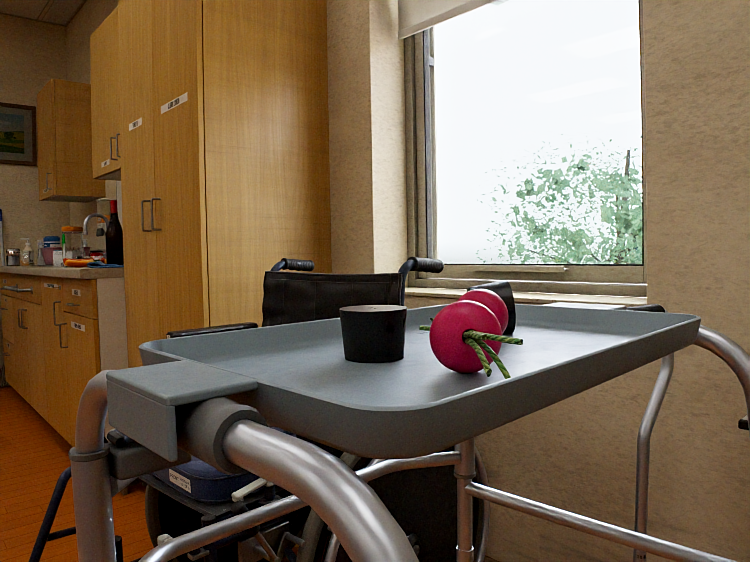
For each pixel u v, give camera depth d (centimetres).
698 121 108.2
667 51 111.7
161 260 187.1
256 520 64.2
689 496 112.4
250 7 172.7
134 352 211.3
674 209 112.5
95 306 209.6
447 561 129.8
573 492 132.0
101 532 45.1
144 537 184.1
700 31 106.8
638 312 60.6
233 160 170.4
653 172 115.3
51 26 439.1
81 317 221.3
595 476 127.7
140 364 207.1
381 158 181.9
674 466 114.5
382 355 47.3
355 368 45.4
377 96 180.1
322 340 58.1
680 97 110.4
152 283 194.1
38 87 434.7
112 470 46.6
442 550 128.1
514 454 144.1
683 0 108.7
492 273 167.0
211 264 166.4
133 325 210.6
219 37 166.0
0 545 176.5
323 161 193.4
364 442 25.6
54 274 236.1
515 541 144.8
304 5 186.4
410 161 187.7
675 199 112.3
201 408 28.5
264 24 176.3
